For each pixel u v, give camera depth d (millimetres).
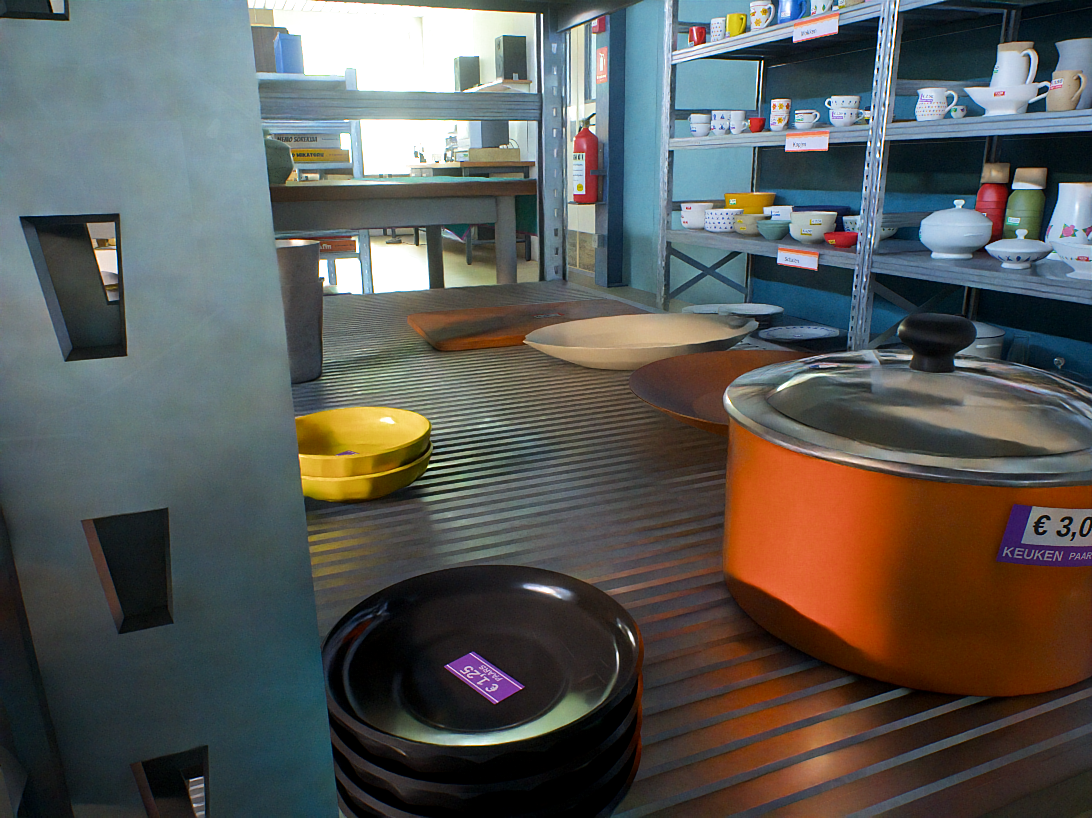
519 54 6375
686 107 4459
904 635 300
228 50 82
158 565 133
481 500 488
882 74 2306
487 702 240
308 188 1309
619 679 239
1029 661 295
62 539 89
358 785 221
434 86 9316
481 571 292
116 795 99
